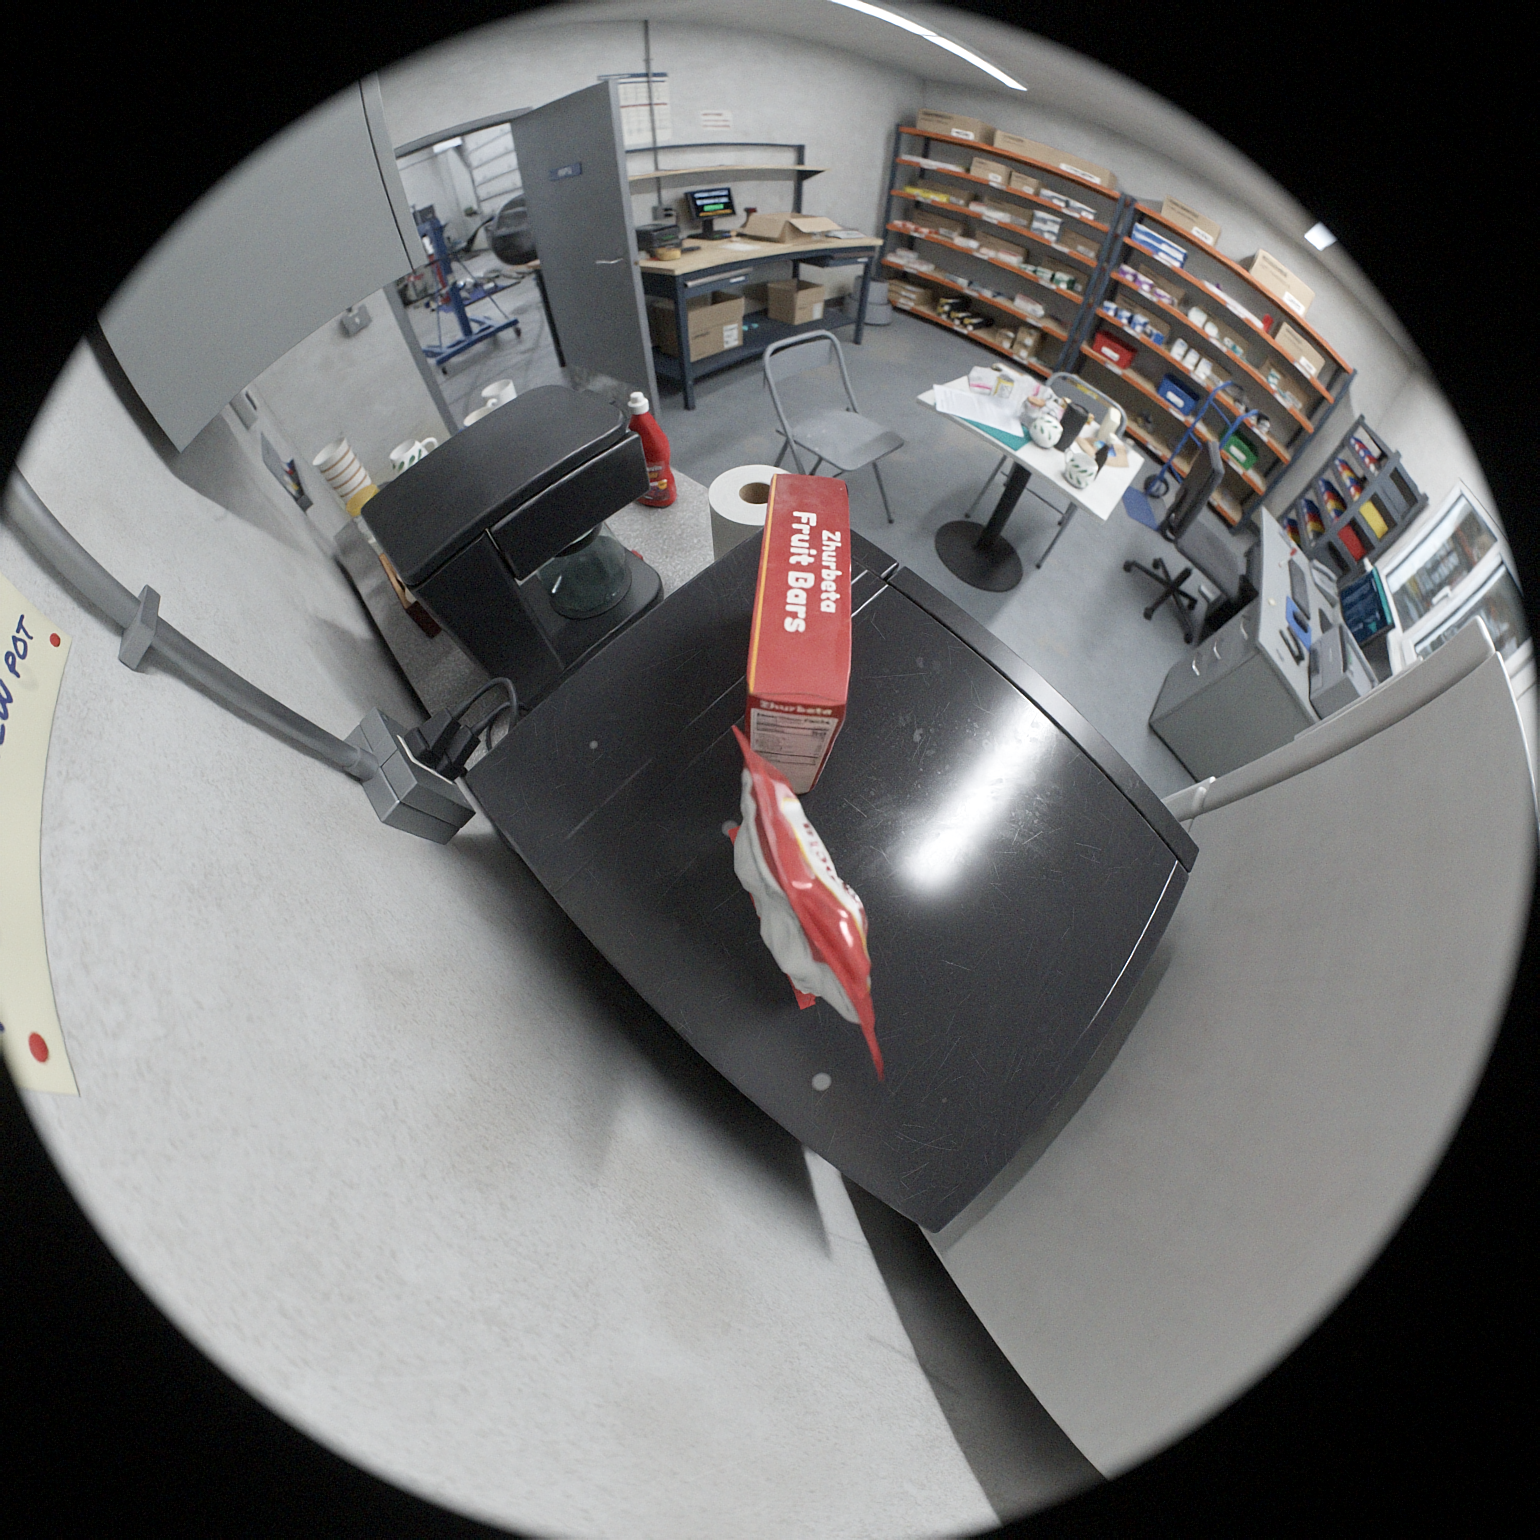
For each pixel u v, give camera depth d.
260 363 0.177
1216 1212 0.098
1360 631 0.778
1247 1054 0.170
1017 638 1.765
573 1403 0.052
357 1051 0.142
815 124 1.065
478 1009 0.261
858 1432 0.069
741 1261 0.204
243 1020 0.094
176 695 0.141
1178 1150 0.166
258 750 0.211
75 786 0.051
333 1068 0.122
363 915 0.223
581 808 0.323
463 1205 0.118
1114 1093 0.268
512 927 0.425
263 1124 0.071
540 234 1.211
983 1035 0.273
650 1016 0.553
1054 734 0.340
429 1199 0.107
